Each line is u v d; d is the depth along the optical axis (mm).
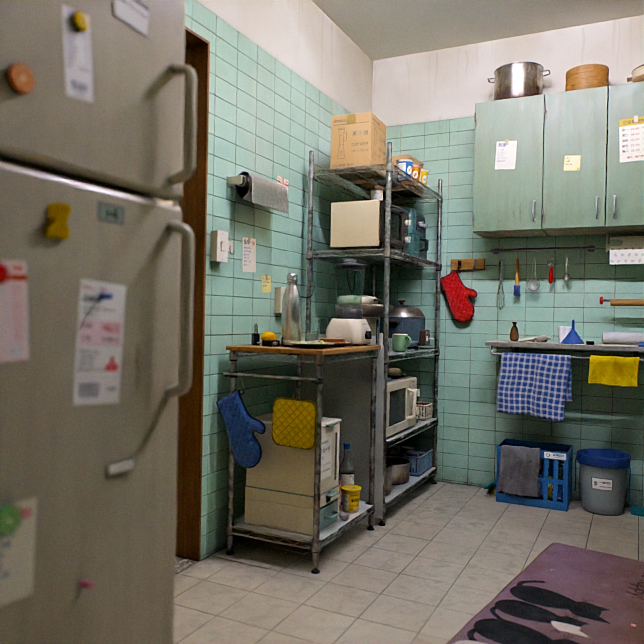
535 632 1990
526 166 3333
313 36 3304
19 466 960
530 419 3609
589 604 2198
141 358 1191
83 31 1044
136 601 1193
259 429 2474
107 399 1116
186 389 1238
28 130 962
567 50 3529
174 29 1256
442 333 3835
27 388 969
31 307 973
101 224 1096
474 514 3198
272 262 2979
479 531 2943
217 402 2564
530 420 3610
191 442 2535
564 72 3536
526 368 3356
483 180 3432
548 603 2199
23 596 970
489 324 3712
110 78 1107
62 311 1025
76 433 1056
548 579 2403
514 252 3650
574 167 3229
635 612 2144
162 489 1252
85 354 1070
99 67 1084
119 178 1133
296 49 3145
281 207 2819
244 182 2621
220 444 2635
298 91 3173
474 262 3724
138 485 1191
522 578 2408
